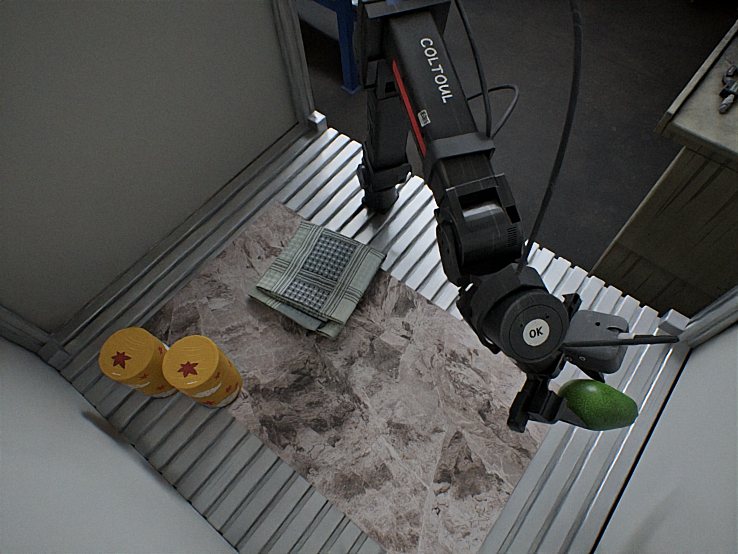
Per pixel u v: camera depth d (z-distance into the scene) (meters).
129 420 0.717
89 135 0.651
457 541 0.623
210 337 0.770
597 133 2.056
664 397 0.708
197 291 0.811
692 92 1.057
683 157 1.050
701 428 0.552
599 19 2.431
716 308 0.657
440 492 0.652
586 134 2.054
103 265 0.792
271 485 0.663
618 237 1.344
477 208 0.424
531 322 0.384
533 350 0.391
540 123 2.092
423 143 0.455
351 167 0.938
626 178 1.934
